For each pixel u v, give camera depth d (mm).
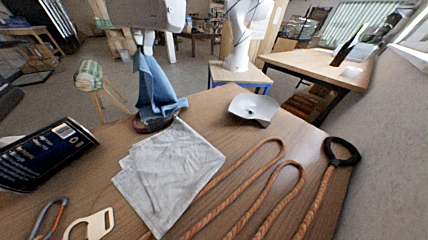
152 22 164
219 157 235
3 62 2065
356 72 689
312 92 1849
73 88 1991
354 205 173
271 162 233
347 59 1219
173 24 159
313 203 181
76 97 1771
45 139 166
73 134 190
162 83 286
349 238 141
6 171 134
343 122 602
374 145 243
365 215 147
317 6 5650
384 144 219
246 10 535
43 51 2789
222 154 241
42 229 142
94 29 7471
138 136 278
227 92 467
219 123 327
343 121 617
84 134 201
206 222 158
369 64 1165
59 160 176
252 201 187
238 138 289
